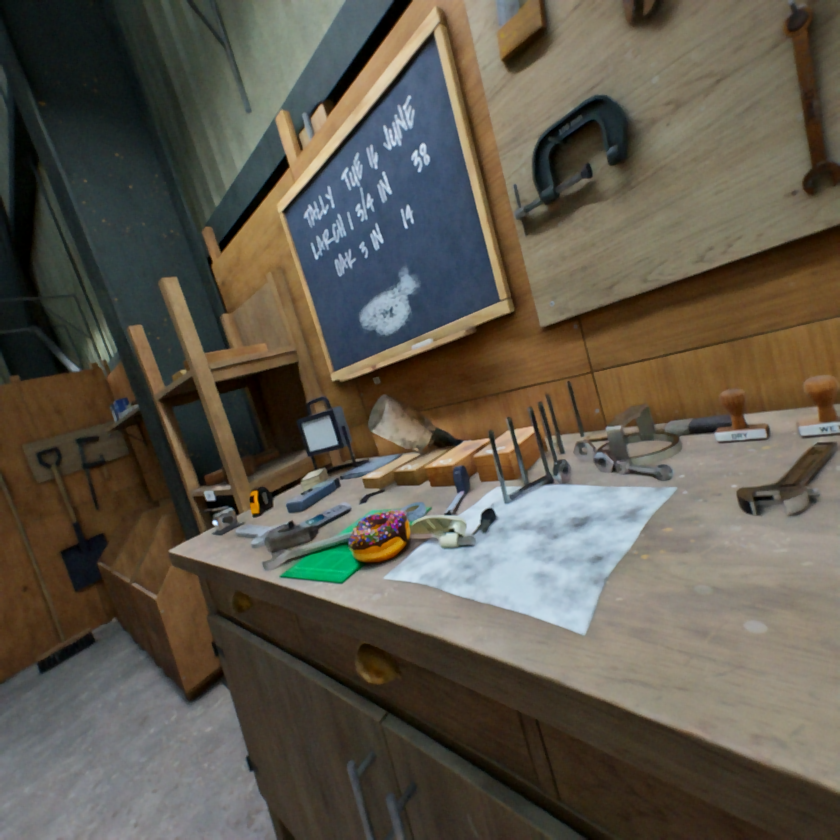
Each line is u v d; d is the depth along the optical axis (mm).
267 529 1052
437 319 1177
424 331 1223
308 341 1692
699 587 398
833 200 637
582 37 789
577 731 348
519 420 1098
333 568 700
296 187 1443
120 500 3886
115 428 3412
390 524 670
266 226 1678
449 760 542
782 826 261
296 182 1436
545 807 466
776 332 723
